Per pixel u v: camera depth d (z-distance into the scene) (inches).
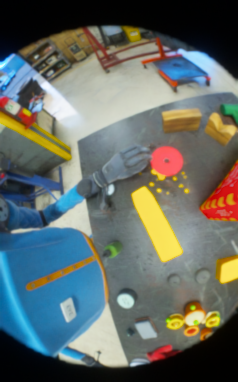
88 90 77.05
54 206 19.91
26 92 100.04
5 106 28.06
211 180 14.10
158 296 14.20
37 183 51.94
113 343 41.85
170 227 15.49
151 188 17.28
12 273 7.33
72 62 102.94
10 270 7.31
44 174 77.19
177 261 14.32
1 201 10.23
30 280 8.51
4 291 6.37
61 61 91.10
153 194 17.05
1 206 10.07
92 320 12.54
